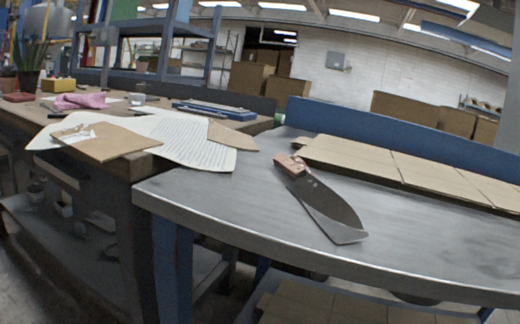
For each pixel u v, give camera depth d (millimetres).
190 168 459
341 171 558
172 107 929
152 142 484
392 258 282
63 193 1217
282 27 12748
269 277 1106
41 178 1845
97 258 965
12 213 1023
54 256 880
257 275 1175
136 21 1286
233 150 601
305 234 315
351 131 961
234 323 827
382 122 916
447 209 454
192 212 326
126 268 533
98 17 1537
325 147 699
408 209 431
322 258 282
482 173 818
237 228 309
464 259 285
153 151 449
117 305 769
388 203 446
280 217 347
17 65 769
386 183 531
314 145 700
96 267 913
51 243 945
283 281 1065
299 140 728
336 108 960
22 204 1127
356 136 959
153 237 391
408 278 254
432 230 361
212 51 1679
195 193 372
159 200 340
